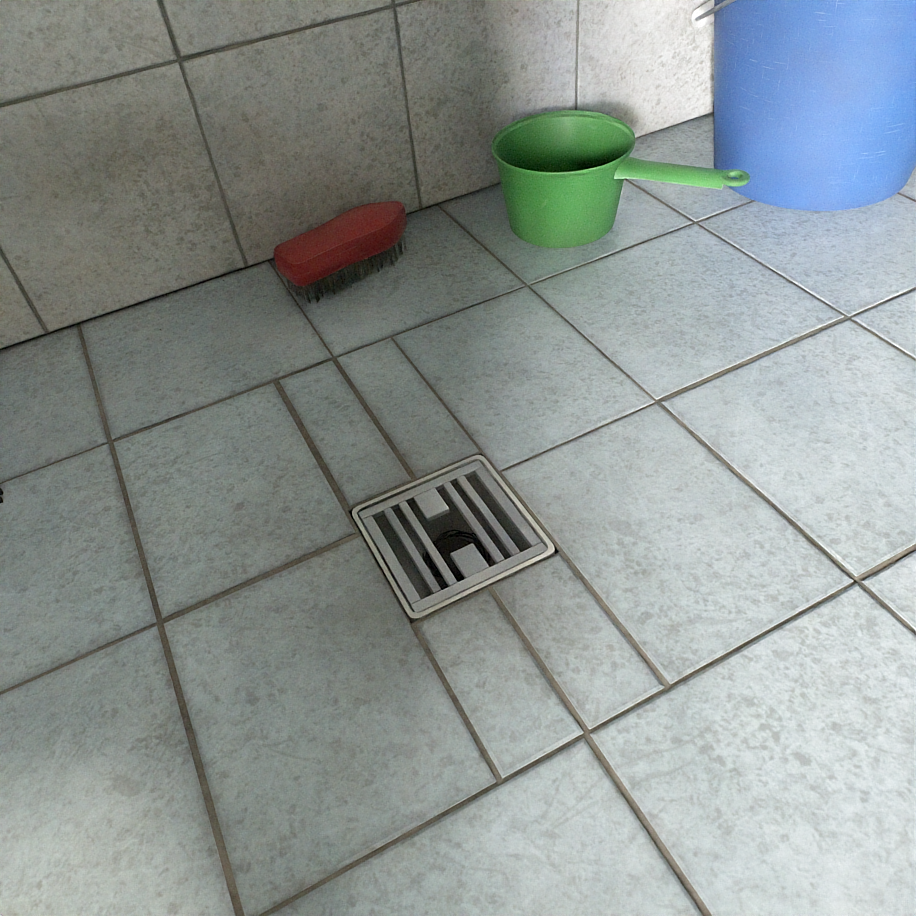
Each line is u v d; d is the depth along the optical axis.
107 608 0.517
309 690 0.461
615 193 0.751
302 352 0.697
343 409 0.637
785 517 0.520
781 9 0.661
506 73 0.804
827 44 0.660
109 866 0.401
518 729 0.433
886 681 0.433
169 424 0.644
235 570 0.530
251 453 0.610
